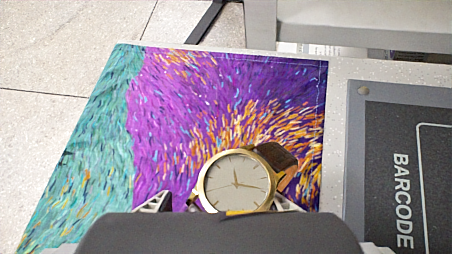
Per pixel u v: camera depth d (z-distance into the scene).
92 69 1.624
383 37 0.380
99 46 1.698
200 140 0.319
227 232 0.055
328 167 0.295
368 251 0.090
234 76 0.354
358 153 0.293
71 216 0.292
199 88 0.350
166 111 0.339
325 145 0.306
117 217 0.059
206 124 0.327
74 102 1.532
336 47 0.694
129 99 0.350
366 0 0.395
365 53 0.680
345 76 0.343
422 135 0.294
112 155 0.318
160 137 0.324
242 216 0.061
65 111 1.511
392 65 0.345
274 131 0.317
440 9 0.378
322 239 0.054
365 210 0.266
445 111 0.304
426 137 0.293
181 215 0.061
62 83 1.595
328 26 0.382
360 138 0.300
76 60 1.663
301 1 0.403
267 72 0.353
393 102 0.316
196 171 0.303
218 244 0.052
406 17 0.376
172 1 1.822
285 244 0.052
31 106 1.541
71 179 0.309
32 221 0.292
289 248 0.052
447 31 0.361
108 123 0.337
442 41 0.370
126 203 0.293
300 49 0.788
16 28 1.819
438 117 0.302
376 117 0.307
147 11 1.799
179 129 0.327
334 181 0.289
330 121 0.318
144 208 0.171
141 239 0.053
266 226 0.057
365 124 0.304
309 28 0.389
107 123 0.337
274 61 0.359
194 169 0.304
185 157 0.311
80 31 1.765
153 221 0.058
